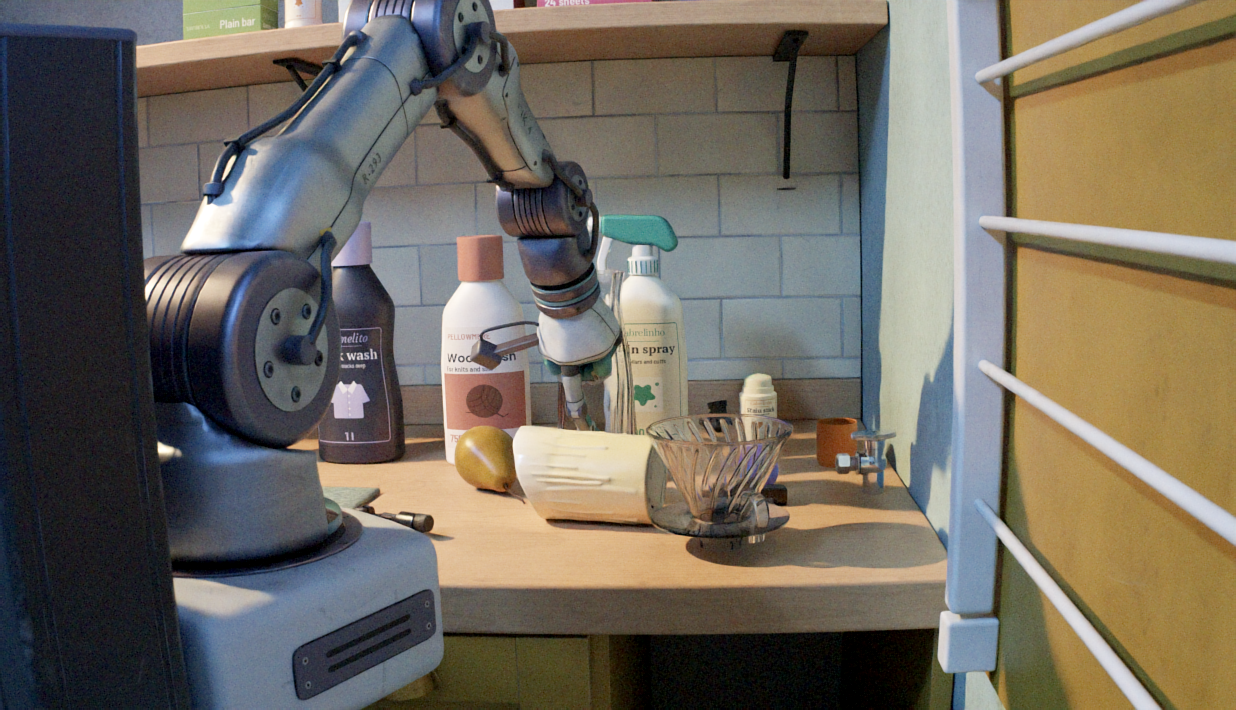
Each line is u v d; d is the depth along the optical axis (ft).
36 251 1.338
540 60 4.497
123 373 1.472
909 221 3.456
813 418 4.668
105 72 1.403
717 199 4.589
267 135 4.719
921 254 3.278
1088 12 1.520
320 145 2.110
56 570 1.386
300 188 2.023
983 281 2.047
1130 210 1.418
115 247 1.446
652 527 3.240
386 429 4.119
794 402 4.664
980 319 2.058
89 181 1.400
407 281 4.763
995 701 2.385
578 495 3.204
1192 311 1.225
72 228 1.383
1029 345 1.953
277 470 1.875
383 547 1.983
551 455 3.233
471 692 2.867
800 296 4.619
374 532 2.075
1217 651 1.139
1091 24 1.333
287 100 4.687
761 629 2.749
